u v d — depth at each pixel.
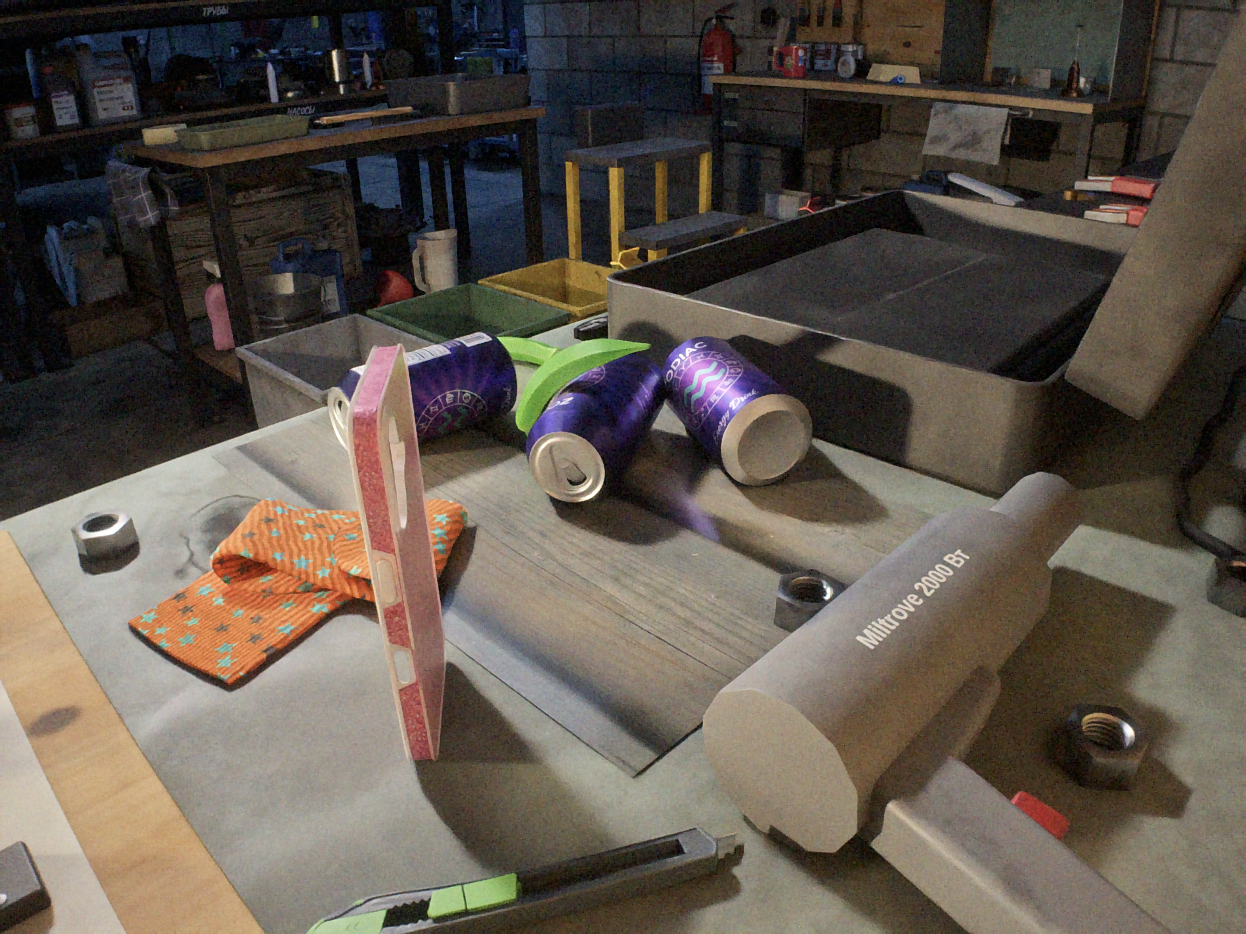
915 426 0.529
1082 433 0.585
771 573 0.448
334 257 2.552
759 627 0.409
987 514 0.372
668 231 2.611
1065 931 0.228
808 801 0.282
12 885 0.252
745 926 0.272
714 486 0.530
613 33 4.945
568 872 0.287
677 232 2.597
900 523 0.487
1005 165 3.652
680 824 0.310
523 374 0.697
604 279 2.567
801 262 0.752
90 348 3.277
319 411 0.645
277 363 2.102
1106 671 0.372
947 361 0.558
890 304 0.656
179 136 1.985
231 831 0.308
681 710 0.362
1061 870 0.245
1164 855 0.284
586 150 2.653
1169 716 0.344
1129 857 0.285
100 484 2.322
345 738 0.351
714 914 0.276
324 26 13.020
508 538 0.483
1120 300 0.421
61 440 2.584
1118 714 0.326
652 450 0.574
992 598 0.333
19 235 2.891
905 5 3.682
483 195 5.872
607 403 0.509
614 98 5.115
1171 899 0.267
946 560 0.339
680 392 0.560
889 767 0.276
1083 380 0.450
